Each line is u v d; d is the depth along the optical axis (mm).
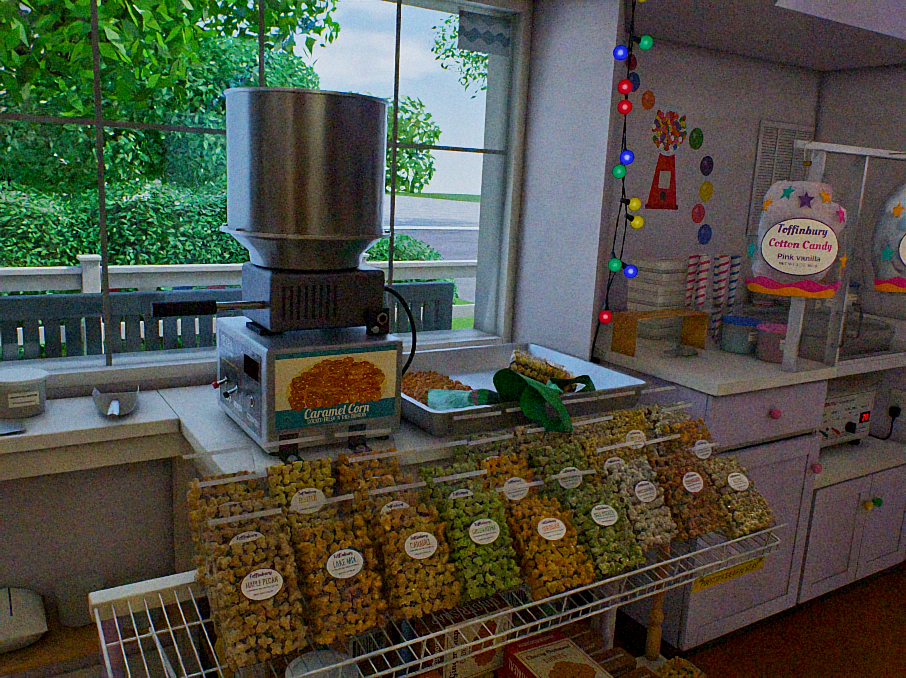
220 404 1784
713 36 2891
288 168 1467
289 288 1555
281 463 1463
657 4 2437
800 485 2402
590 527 1546
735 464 1840
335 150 1480
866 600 2780
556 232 2335
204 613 2183
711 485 1795
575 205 2254
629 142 3028
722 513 1778
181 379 2016
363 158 1524
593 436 1808
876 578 2942
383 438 1669
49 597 1949
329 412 1569
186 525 2014
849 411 2710
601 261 2587
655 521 1646
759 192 3499
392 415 1651
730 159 3356
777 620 2621
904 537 2834
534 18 2354
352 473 1484
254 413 1563
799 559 2477
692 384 2131
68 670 2011
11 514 1863
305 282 1571
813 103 3580
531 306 2465
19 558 1893
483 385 2142
